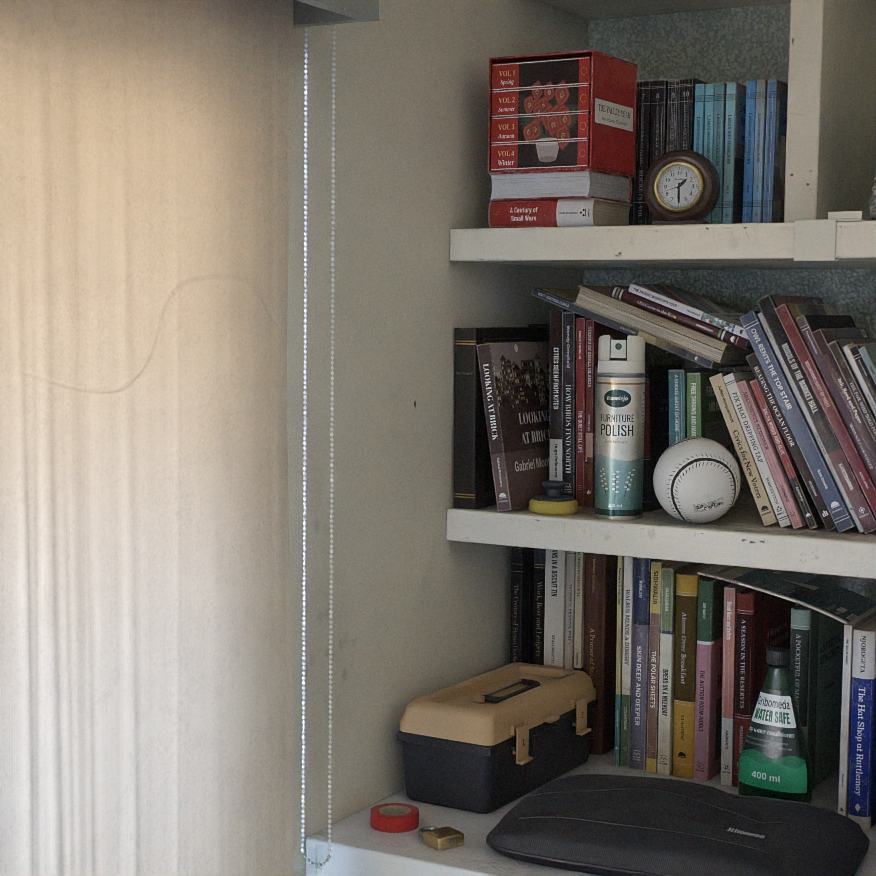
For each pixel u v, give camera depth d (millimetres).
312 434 1980
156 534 1675
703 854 1841
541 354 2393
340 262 2016
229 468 1774
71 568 1564
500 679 2328
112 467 1609
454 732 2106
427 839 1981
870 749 2053
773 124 2198
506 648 2477
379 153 2084
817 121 2153
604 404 2185
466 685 2251
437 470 2259
